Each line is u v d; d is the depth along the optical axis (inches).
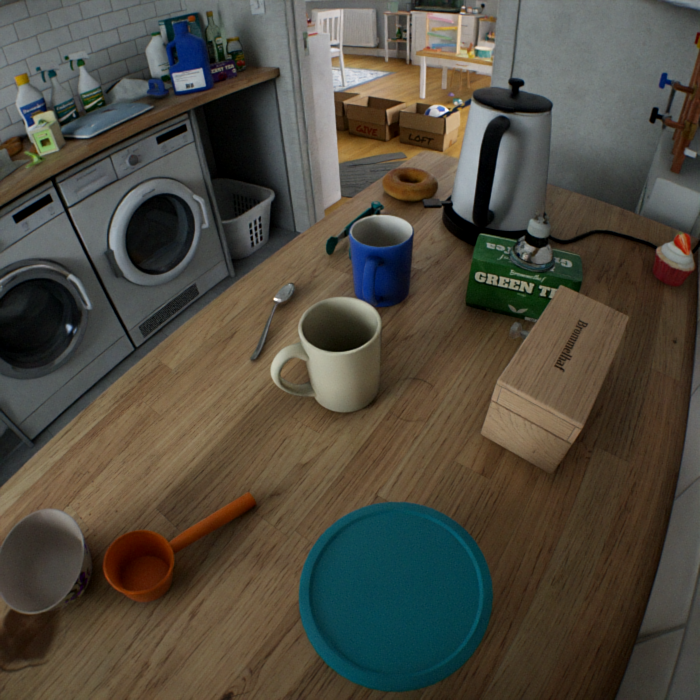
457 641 8.89
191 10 68.37
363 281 19.67
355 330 18.46
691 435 15.34
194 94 58.62
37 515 13.11
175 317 77.19
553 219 28.34
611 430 16.84
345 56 242.50
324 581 10.06
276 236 93.75
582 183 52.90
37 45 50.74
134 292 66.49
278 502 15.58
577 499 14.94
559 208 29.44
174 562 13.97
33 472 16.36
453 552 10.41
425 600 9.63
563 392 14.12
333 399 17.45
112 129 50.53
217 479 16.26
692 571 10.12
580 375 14.58
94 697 10.56
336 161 96.43
